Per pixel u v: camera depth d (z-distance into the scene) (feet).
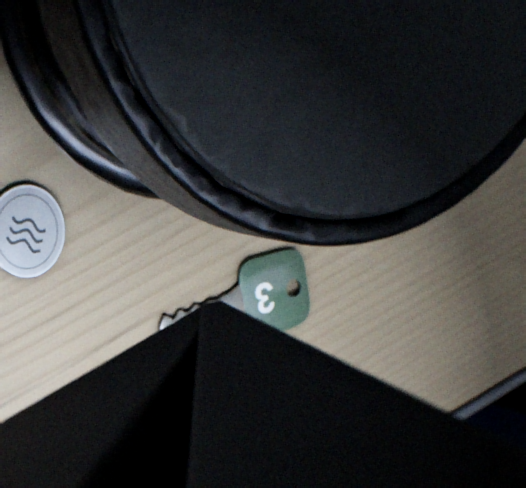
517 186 1.124
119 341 1.041
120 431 0.185
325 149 0.641
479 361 1.149
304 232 0.657
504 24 0.657
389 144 0.652
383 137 0.650
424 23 0.644
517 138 0.684
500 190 1.120
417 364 1.130
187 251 1.043
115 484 0.180
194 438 0.171
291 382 0.186
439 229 1.110
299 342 0.209
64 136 0.912
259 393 0.185
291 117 0.633
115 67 0.610
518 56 0.664
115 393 0.208
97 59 0.608
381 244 1.096
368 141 0.648
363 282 1.098
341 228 0.663
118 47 0.607
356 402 0.168
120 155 0.688
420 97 0.651
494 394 1.158
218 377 0.200
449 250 1.117
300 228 0.656
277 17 0.620
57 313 1.020
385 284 1.104
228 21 0.613
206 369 0.207
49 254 1.000
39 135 0.987
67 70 0.672
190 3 0.605
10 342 1.013
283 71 0.627
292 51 0.626
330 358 0.194
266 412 0.174
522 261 1.141
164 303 1.046
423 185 0.662
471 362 1.146
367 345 1.111
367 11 0.633
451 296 1.127
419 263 1.110
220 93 0.619
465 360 1.144
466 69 0.656
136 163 0.671
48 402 0.212
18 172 0.988
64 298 1.019
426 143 0.658
